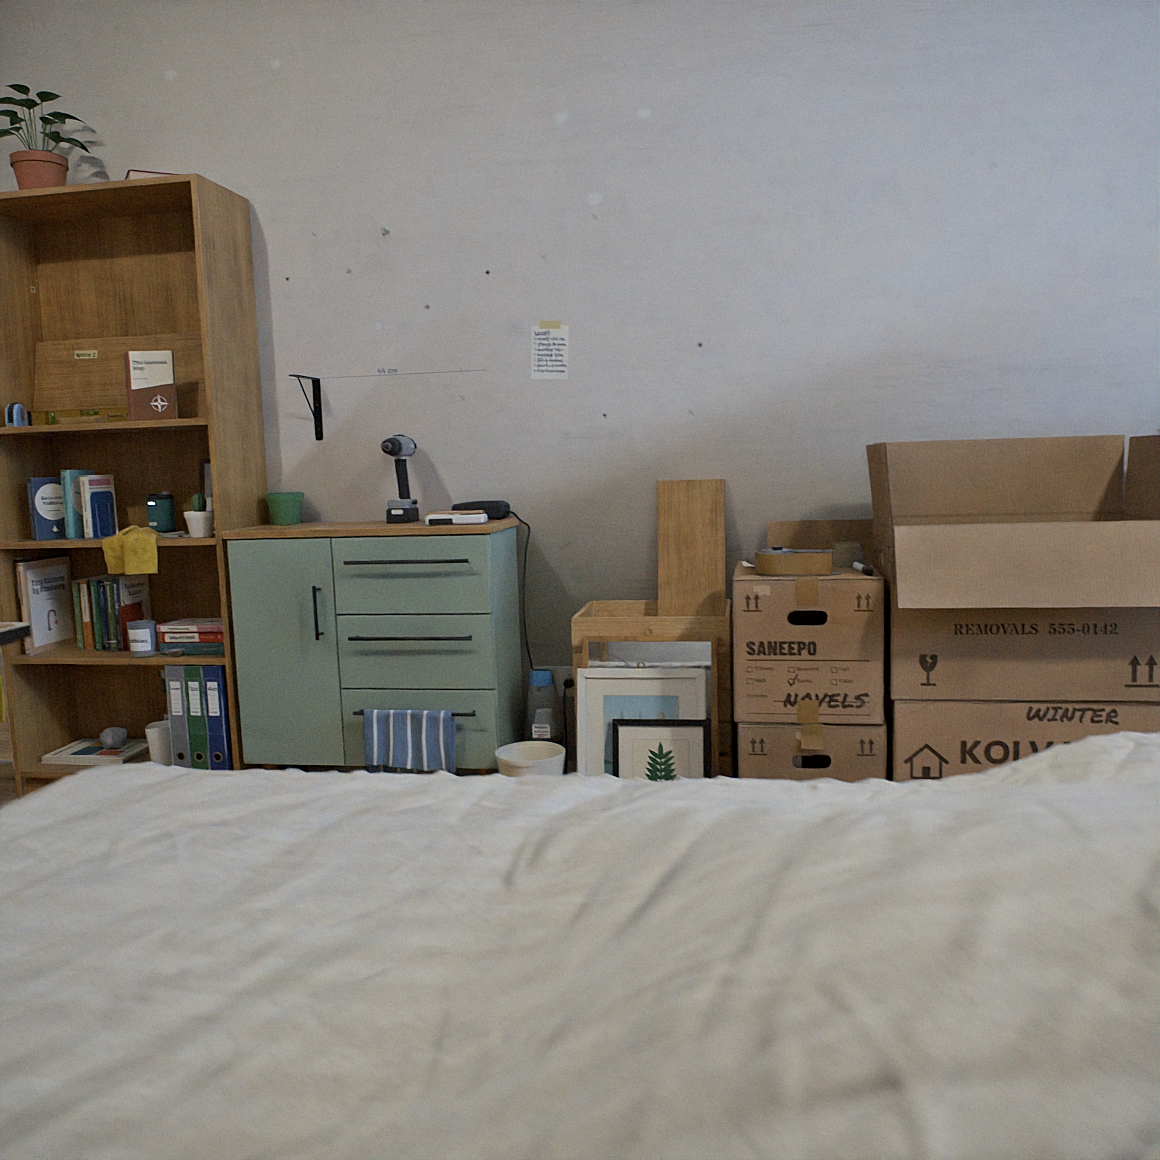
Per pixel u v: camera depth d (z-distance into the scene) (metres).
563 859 0.902
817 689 2.270
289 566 2.702
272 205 2.918
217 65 2.894
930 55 2.583
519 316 2.840
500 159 2.795
